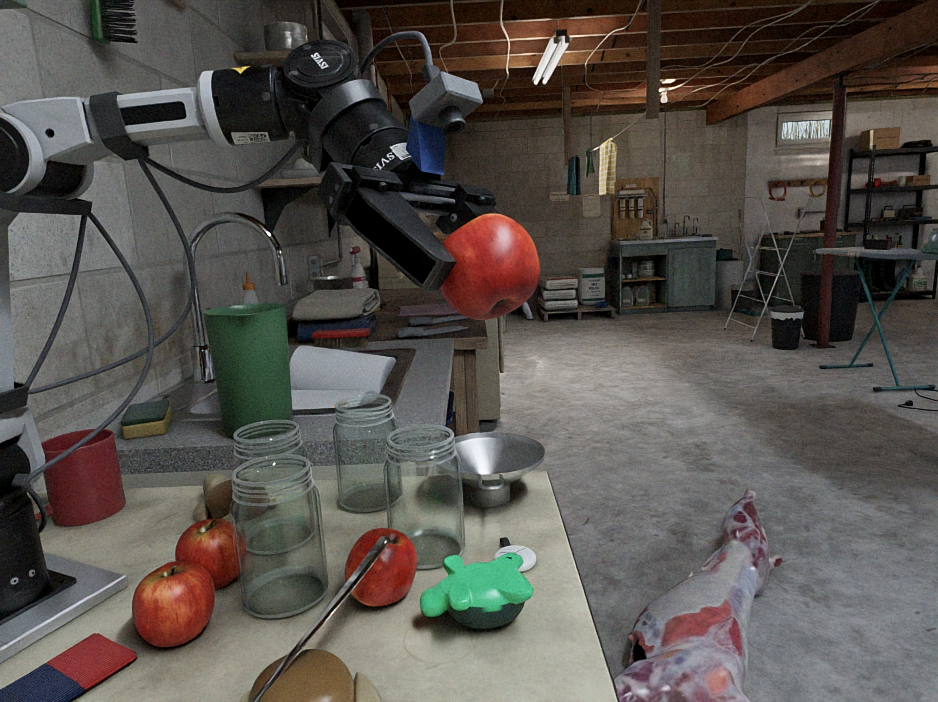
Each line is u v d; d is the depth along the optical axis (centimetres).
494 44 463.4
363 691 44.5
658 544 230.6
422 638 51.6
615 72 542.9
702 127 753.2
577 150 759.8
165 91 48.4
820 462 295.8
